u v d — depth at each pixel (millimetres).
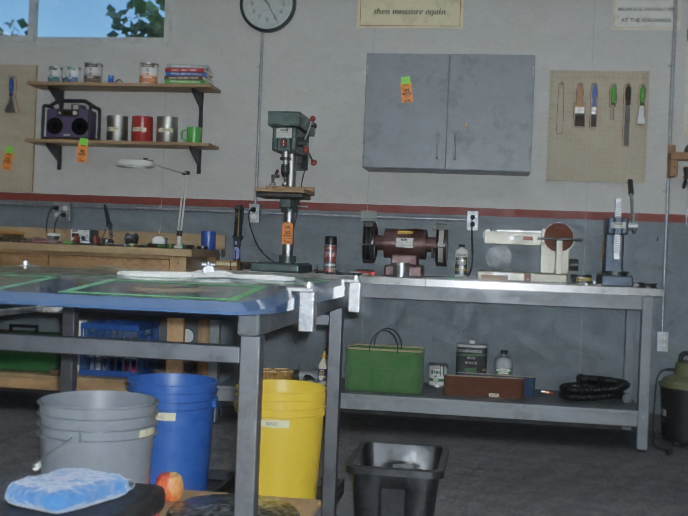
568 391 5043
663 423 5079
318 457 3217
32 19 5972
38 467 2506
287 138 5229
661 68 5404
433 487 2961
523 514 3559
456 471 4223
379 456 3347
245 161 5737
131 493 2063
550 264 5061
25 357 5386
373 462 3347
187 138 5632
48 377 5253
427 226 5586
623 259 5433
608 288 4798
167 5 5887
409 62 5301
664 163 5402
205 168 5772
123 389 5196
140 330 5298
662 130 5403
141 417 2454
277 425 3108
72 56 5889
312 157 5681
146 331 5822
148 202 5821
